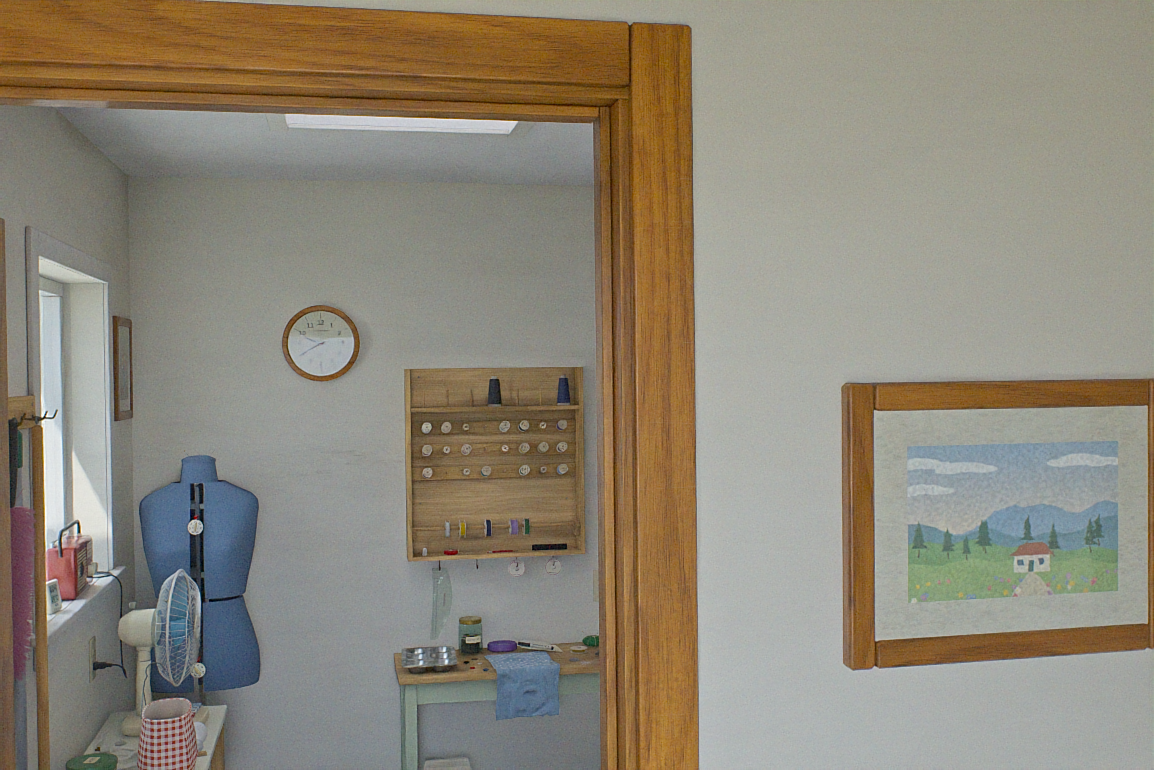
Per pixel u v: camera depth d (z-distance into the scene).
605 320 1.118
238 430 3.911
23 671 2.194
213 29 0.998
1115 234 1.194
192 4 0.994
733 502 1.114
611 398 1.120
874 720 1.146
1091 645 1.171
